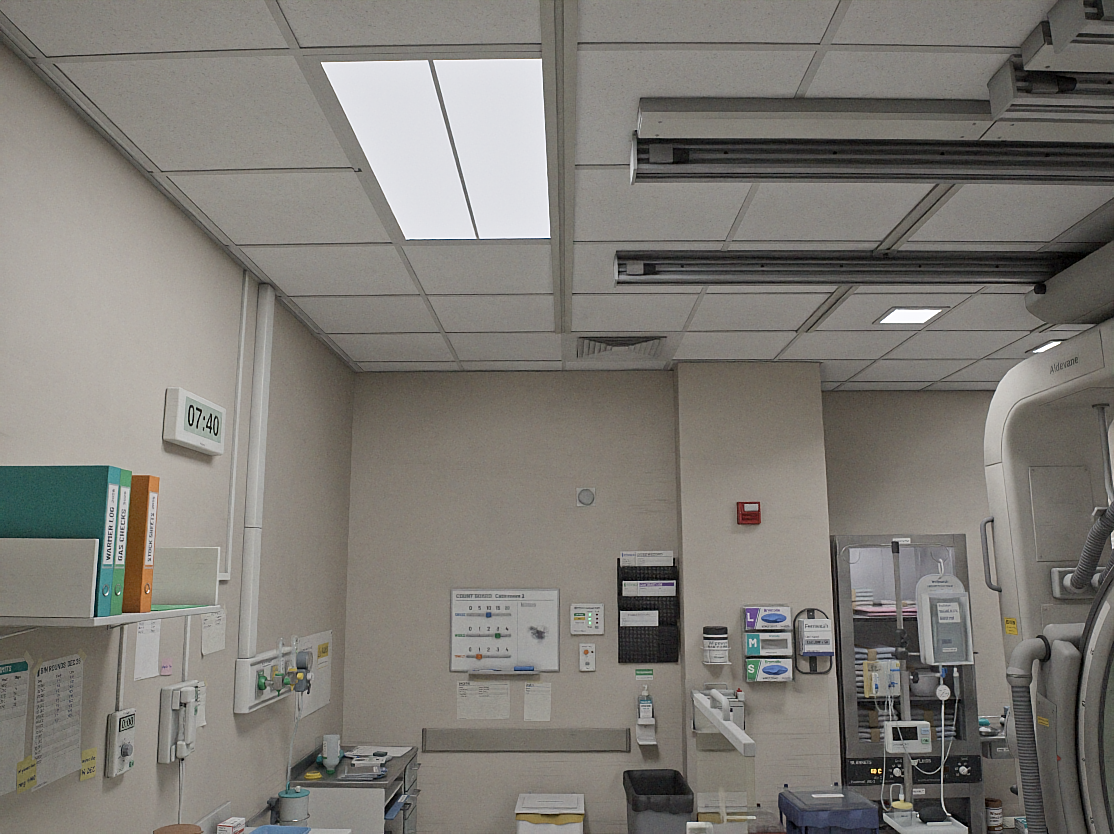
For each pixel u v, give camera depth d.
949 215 2.864
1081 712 3.345
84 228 2.209
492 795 4.707
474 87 2.097
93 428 2.256
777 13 1.810
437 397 5.105
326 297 3.710
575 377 5.120
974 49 1.917
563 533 4.959
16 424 1.925
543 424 5.071
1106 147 2.336
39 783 1.978
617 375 5.120
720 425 4.860
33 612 1.715
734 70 2.026
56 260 2.083
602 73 2.041
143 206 2.530
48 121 2.040
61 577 1.728
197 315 2.919
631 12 1.810
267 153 2.422
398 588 4.911
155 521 1.999
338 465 4.758
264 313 3.488
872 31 1.865
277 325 3.748
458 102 2.165
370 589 4.911
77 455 2.178
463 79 2.062
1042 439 3.869
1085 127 2.142
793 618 4.669
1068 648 3.361
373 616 4.884
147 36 1.864
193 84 2.063
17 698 1.906
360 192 2.684
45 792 2.003
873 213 2.851
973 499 5.599
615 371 5.124
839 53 1.953
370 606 4.894
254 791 3.397
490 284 3.570
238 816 3.222
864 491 5.615
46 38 1.858
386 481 5.019
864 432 5.684
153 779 2.553
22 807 1.911
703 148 2.326
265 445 3.463
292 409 3.954
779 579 4.706
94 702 2.236
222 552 3.123
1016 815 5.247
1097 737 3.272
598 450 5.042
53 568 1.731
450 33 1.880
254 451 3.388
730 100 2.140
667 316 4.032
